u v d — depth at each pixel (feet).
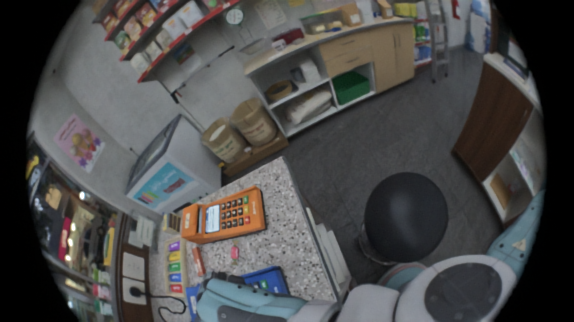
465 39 3.761
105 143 3.644
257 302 0.198
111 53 2.090
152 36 2.566
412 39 3.292
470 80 3.248
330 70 3.927
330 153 4.636
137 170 4.820
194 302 0.576
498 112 0.883
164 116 4.677
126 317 0.417
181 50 3.335
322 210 3.809
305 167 4.730
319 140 5.079
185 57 3.547
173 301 0.803
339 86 5.561
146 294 0.822
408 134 3.803
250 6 3.062
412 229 1.207
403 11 2.828
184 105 4.667
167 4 1.746
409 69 4.246
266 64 3.370
